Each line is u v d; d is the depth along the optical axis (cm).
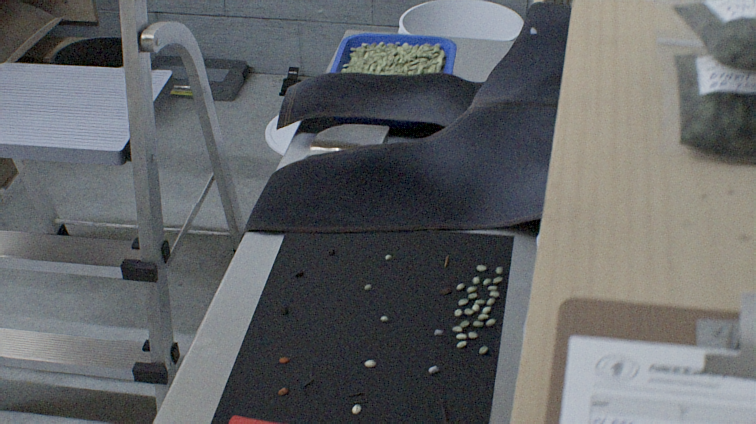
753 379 52.7
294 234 135.2
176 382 115.2
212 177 243.2
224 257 270.3
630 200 65.3
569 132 71.3
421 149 143.6
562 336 55.5
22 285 261.8
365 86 157.8
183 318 252.5
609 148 69.8
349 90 156.9
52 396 232.3
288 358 117.8
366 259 131.2
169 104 328.6
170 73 219.4
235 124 319.3
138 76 191.3
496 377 115.7
